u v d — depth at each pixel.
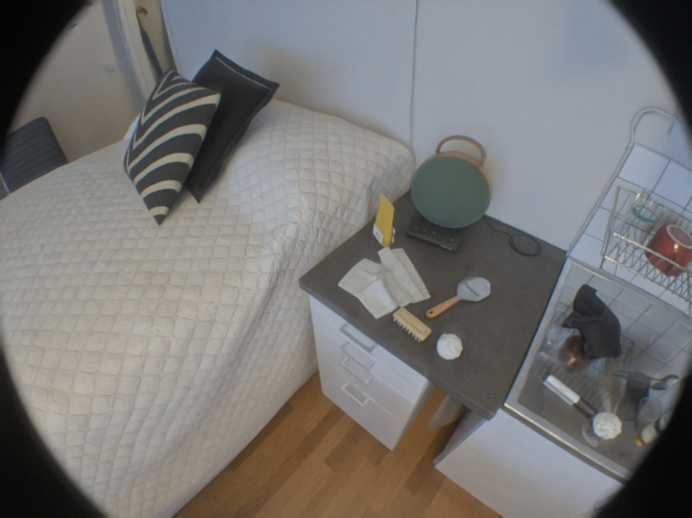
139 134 0.937
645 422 0.594
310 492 1.230
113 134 2.631
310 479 1.266
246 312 0.802
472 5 0.771
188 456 0.931
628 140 0.705
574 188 0.862
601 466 0.544
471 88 0.904
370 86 1.127
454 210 0.935
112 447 0.647
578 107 0.746
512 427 0.682
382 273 0.866
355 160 1.001
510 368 0.694
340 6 1.015
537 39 0.721
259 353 0.983
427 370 0.695
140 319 0.671
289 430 1.413
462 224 0.972
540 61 0.746
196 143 0.854
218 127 0.950
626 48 0.595
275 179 0.922
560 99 0.765
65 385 0.545
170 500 0.916
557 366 0.712
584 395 0.657
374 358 0.881
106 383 0.583
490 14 0.757
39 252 0.810
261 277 0.812
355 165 0.992
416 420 1.450
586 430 0.601
